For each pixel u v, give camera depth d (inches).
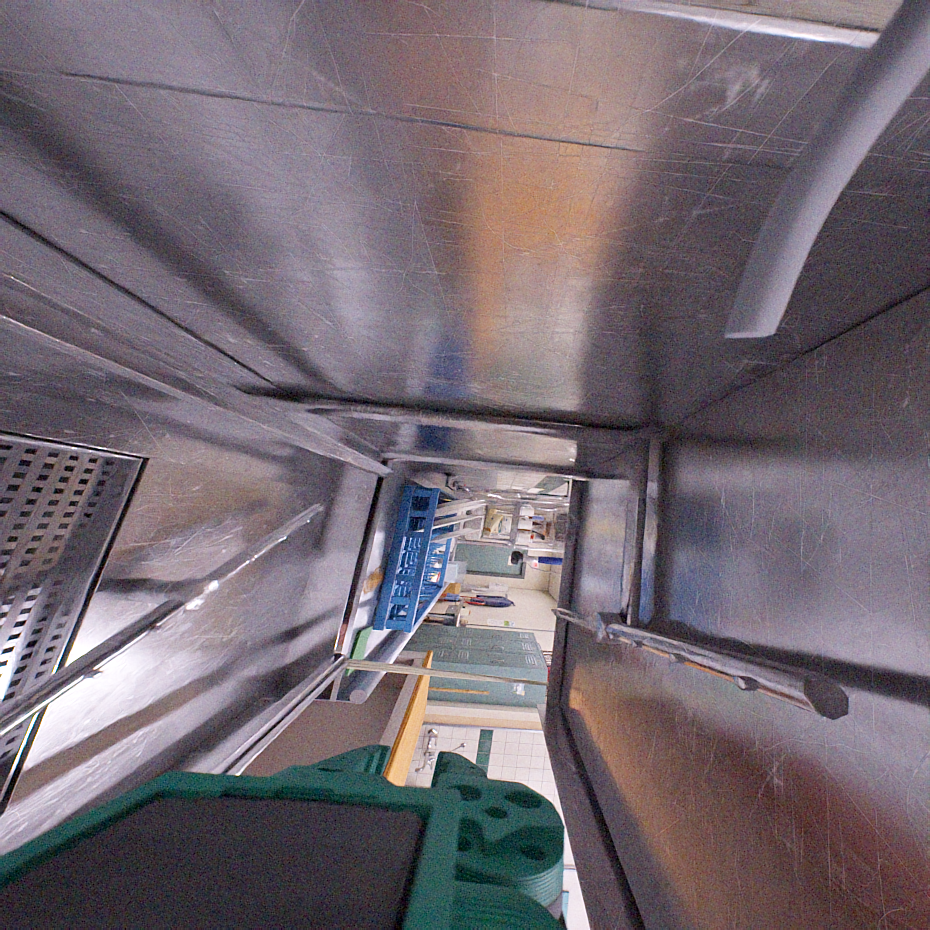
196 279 7.72
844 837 5.94
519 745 95.14
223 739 18.26
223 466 16.36
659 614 13.18
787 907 6.70
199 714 17.40
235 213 5.84
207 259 7.03
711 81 3.26
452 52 3.22
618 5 2.84
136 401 12.11
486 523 122.00
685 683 10.94
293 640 25.00
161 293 8.38
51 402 9.88
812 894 6.30
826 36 2.91
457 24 3.03
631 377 10.58
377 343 9.89
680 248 5.73
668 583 12.90
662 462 14.98
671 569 12.85
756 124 3.56
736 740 8.57
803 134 3.60
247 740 15.16
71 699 11.61
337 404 15.13
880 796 5.54
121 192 5.63
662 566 13.54
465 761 3.63
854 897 5.66
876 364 6.69
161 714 15.19
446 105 3.63
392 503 30.63
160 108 4.34
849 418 7.05
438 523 34.83
